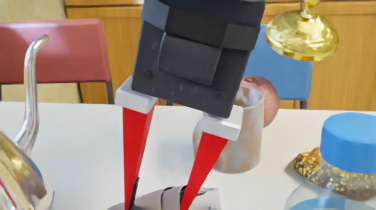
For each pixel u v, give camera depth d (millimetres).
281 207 449
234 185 492
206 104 248
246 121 481
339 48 1828
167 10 214
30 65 414
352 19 1764
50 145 612
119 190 495
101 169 541
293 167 507
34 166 385
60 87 1985
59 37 1104
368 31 1773
